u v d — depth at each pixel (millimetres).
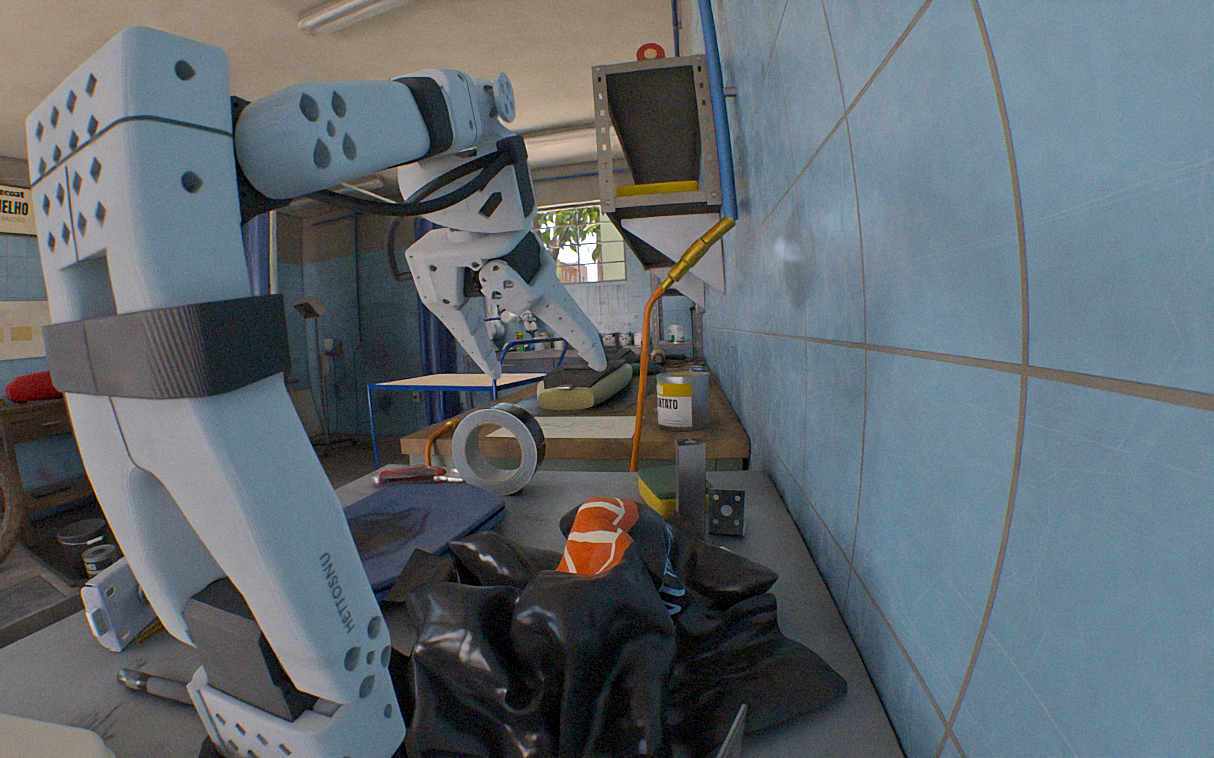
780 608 299
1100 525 77
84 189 53
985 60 107
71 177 53
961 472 152
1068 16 67
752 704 203
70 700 160
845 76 232
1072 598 83
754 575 279
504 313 4204
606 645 200
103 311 68
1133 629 60
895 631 196
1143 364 66
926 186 167
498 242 221
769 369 600
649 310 725
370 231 4825
